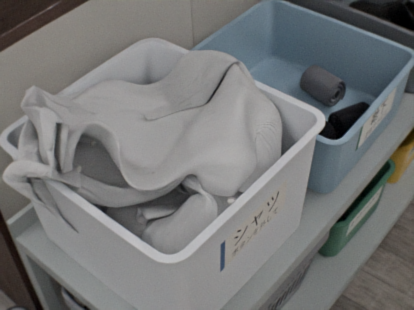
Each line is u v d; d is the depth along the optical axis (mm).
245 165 891
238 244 918
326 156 1097
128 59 1138
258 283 1034
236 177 884
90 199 959
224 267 916
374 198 1537
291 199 1016
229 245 892
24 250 1131
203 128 943
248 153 898
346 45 1370
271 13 1460
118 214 1041
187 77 1106
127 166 986
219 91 984
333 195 1177
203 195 909
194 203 921
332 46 1398
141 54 1161
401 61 1291
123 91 1098
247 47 1440
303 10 1402
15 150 941
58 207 957
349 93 1406
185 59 1084
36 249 1107
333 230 1429
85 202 853
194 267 831
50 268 1074
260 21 1446
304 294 1444
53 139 841
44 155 875
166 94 1130
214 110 959
